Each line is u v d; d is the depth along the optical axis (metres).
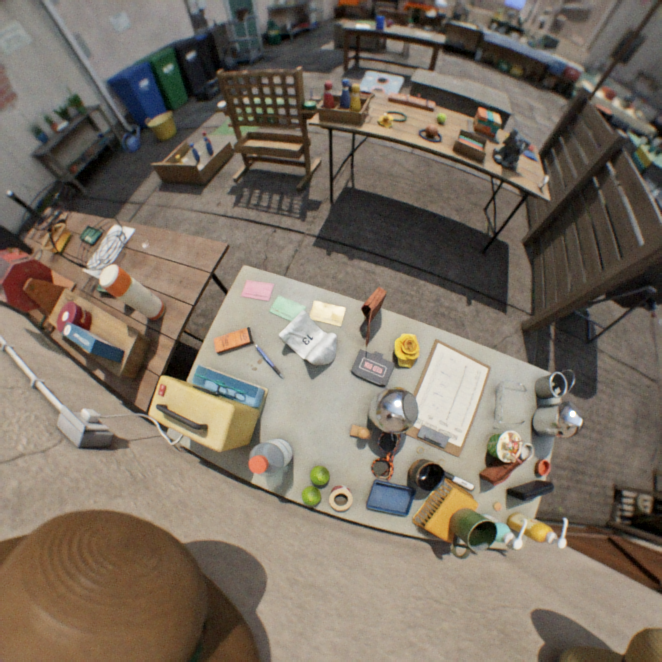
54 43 1.129
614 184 0.853
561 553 0.629
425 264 1.754
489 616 0.294
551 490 0.555
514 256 1.803
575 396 1.441
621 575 0.427
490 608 0.320
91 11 1.206
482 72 3.494
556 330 1.600
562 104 3.351
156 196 2.053
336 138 2.253
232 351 0.799
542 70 3.528
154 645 0.081
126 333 0.712
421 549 0.607
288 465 0.694
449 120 1.277
